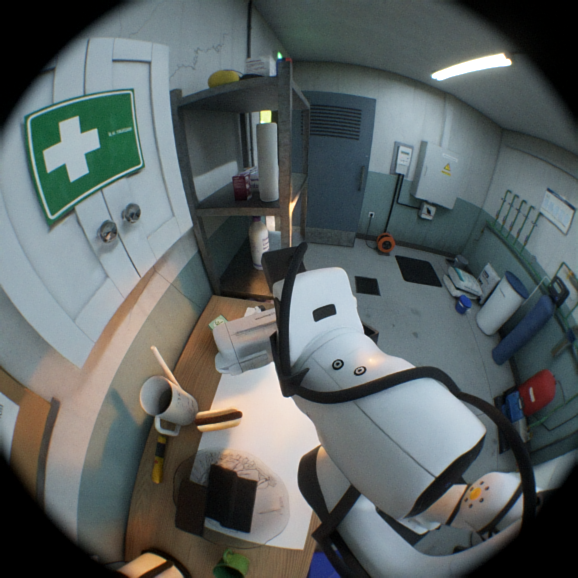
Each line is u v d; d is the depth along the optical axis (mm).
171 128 244
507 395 869
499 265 1618
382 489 50
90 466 139
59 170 74
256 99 420
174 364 602
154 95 160
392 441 62
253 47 498
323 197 2251
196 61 282
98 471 154
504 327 1436
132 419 356
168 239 343
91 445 178
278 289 143
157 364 508
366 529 58
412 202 2279
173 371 594
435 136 1499
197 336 678
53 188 76
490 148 1192
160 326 528
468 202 1941
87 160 112
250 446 419
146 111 171
